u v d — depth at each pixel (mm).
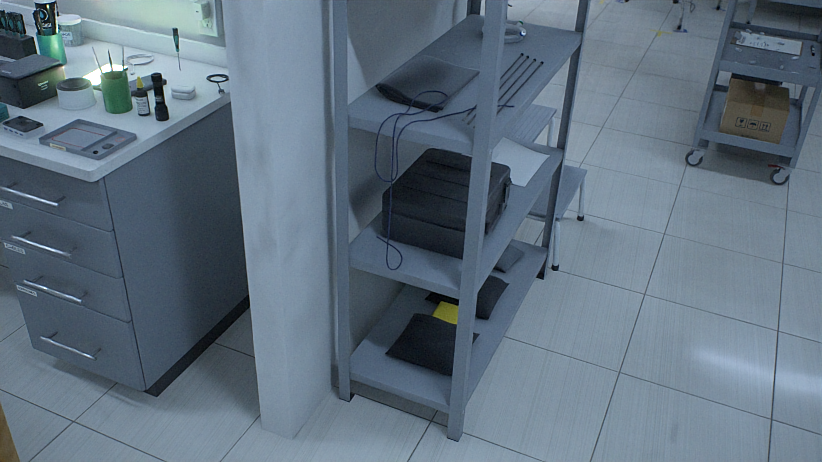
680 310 2720
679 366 2473
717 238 3129
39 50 2276
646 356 2508
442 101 1851
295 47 1646
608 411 2295
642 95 4380
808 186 3537
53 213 1952
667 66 4795
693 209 3319
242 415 2227
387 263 1923
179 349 2298
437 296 2480
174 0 2340
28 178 1924
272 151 1671
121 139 1905
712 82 3408
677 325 2649
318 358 2181
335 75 1749
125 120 2002
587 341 2560
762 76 3311
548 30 2376
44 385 2297
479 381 2382
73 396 2265
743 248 3074
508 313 2477
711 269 2941
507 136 2797
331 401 2287
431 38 2355
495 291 2505
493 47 1559
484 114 1641
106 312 2066
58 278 2083
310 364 2140
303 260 1938
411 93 1881
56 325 2202
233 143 2286
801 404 2348
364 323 2446
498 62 1582
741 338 2603
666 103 4295
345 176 1878
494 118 1662
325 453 2121
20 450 2088
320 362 2201
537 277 2849
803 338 2618
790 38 3744
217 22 2272
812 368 2489
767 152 3457
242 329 2545
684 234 3145
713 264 2970
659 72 4700
